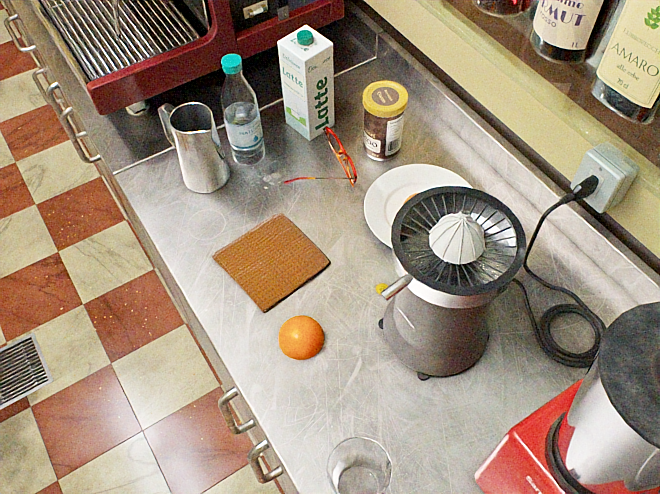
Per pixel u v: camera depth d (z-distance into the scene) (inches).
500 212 30.81
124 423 72.00
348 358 36.88
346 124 47.96
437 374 35.65
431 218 32.44
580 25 26.93
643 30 23.80
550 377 35.96
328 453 33.76
